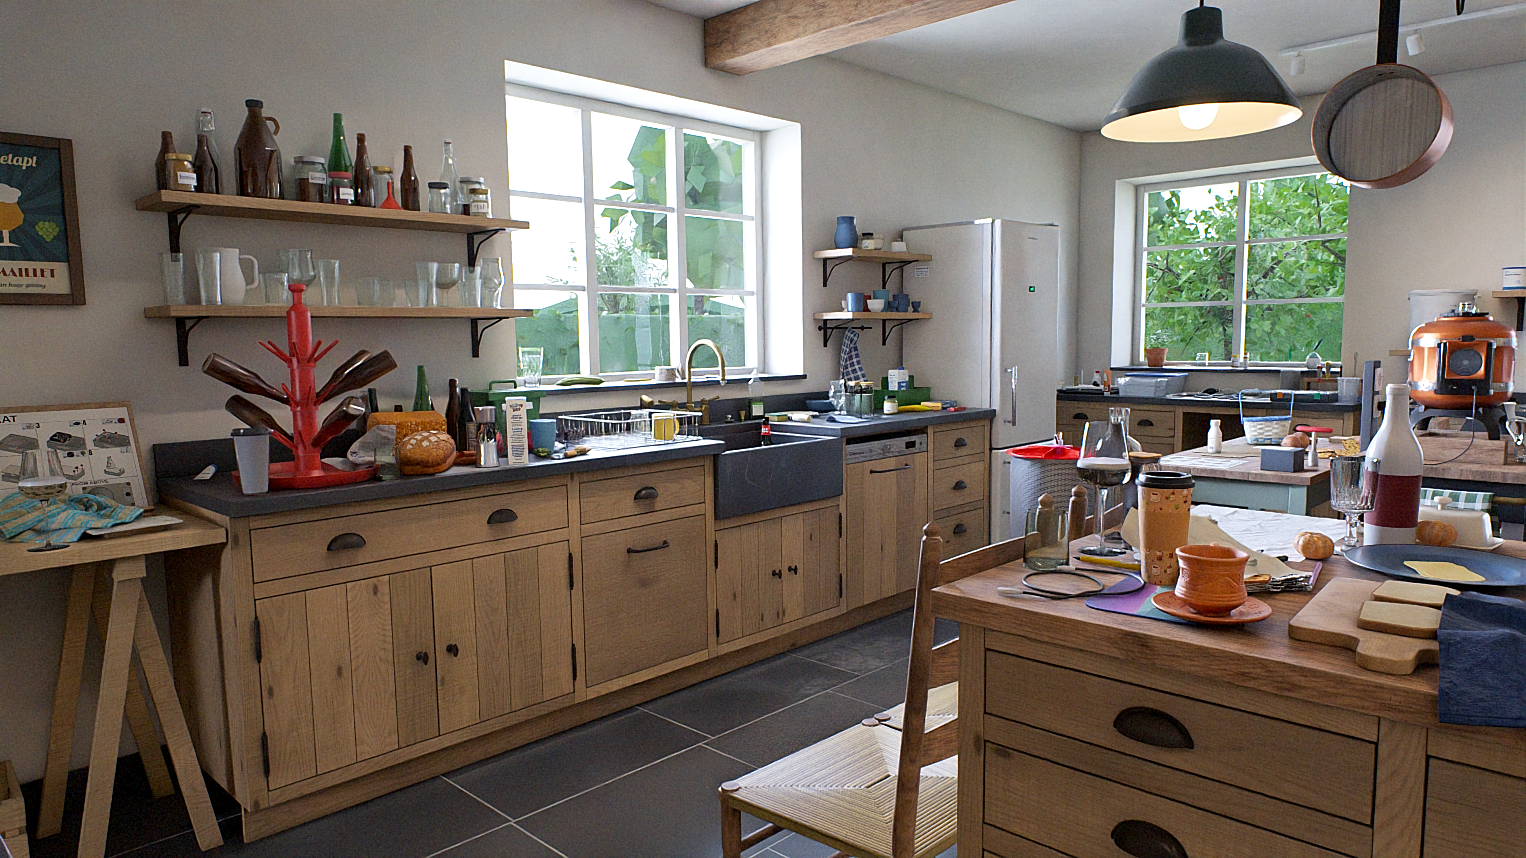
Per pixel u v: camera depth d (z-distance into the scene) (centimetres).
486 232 338.8
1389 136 124.2
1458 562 153.3
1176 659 120.3
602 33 383.2
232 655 248.7
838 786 184.7
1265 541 173.8
